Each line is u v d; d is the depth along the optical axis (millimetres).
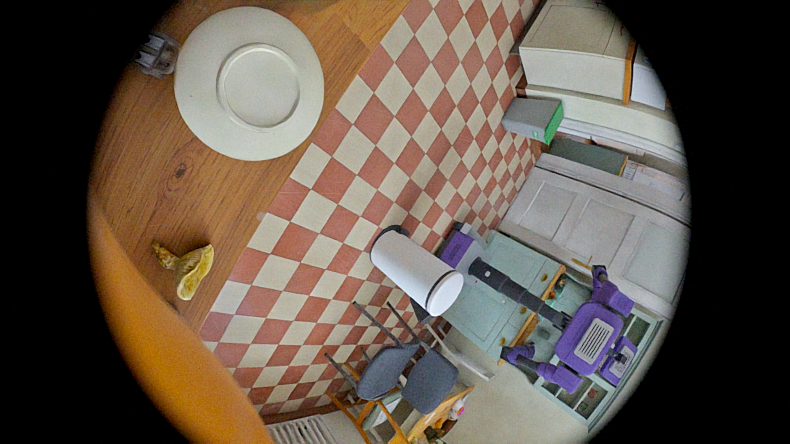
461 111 1869
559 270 2520
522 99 2182
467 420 2864
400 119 1543
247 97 169
